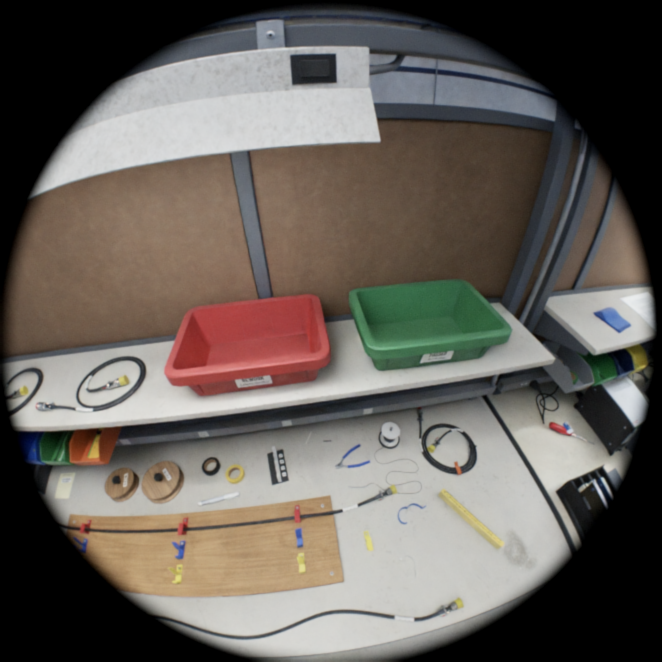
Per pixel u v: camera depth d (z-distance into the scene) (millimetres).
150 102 213
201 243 682
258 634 618
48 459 739
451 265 827
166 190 594
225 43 208
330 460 1006
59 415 618
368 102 232
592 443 967
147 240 654
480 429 1070
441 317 860
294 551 772
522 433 1042
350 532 823
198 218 644
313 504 875
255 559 755
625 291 967
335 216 691
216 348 787
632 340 748
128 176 560
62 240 609
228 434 1008
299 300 776
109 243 640
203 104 220
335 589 707
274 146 223
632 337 759
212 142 219
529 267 795
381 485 930
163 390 679
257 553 767
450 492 897
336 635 618
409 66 2719
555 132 584
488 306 714
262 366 582
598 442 971
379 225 721
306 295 783
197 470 984
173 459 1016
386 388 671
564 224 681
